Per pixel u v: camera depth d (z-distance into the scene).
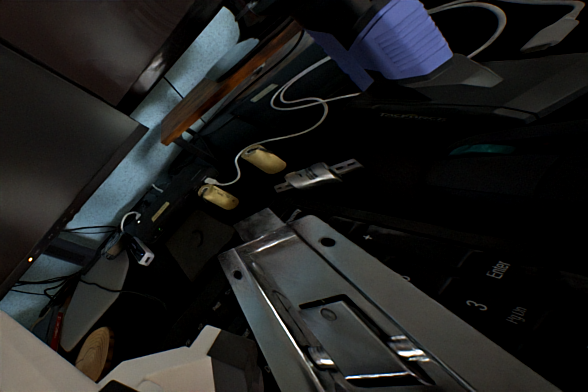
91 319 0.317
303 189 0.175
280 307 0.119
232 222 0.235
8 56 0.270
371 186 0.150
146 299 0.262
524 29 0.142
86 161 0.320
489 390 0.060
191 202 0.326
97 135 0.311
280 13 0.131
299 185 0.175
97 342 0.268
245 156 0.227
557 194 0.077
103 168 0.325
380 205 0.139
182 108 0.369
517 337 0.070
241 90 0.515
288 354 0.097
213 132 0.438
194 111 0.276
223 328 0.143
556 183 0.077
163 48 0.293
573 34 0.121
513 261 0.079
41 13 0.285
